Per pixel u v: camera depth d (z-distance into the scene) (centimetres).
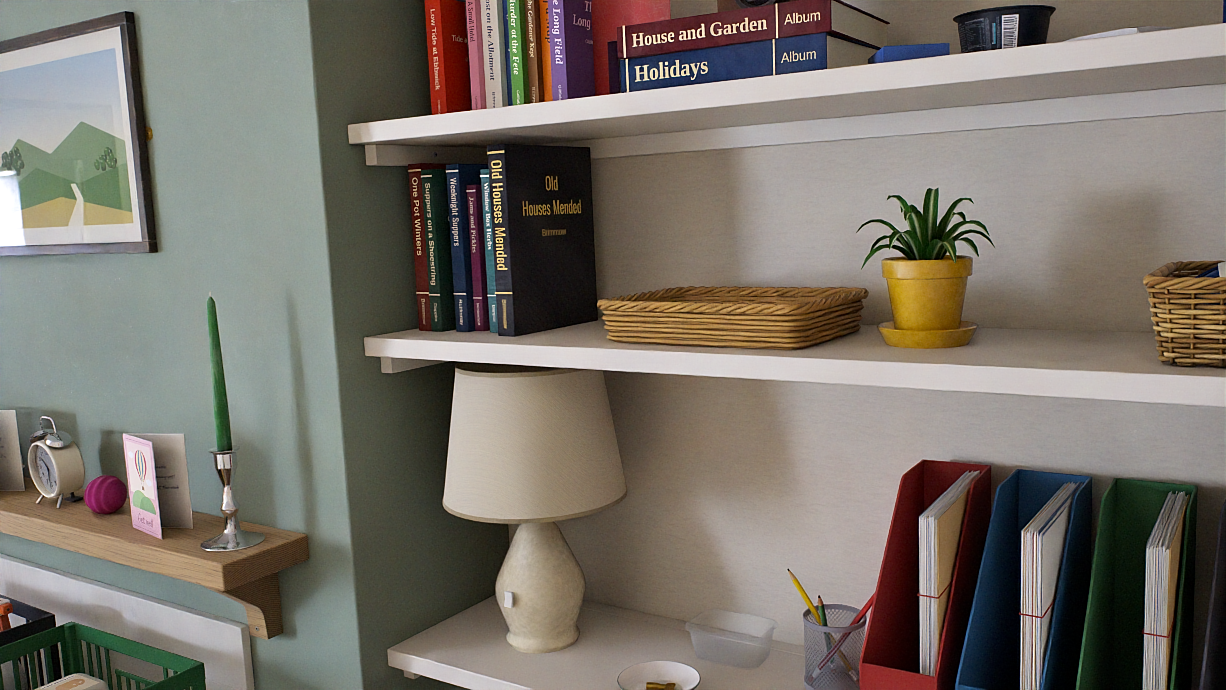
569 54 140.1
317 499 152.8
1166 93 114.8
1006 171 127.1
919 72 101.8
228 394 161.2
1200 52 88.7
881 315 138.2
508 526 179.9
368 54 149.2
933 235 119.4
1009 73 97.3
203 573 145.3
